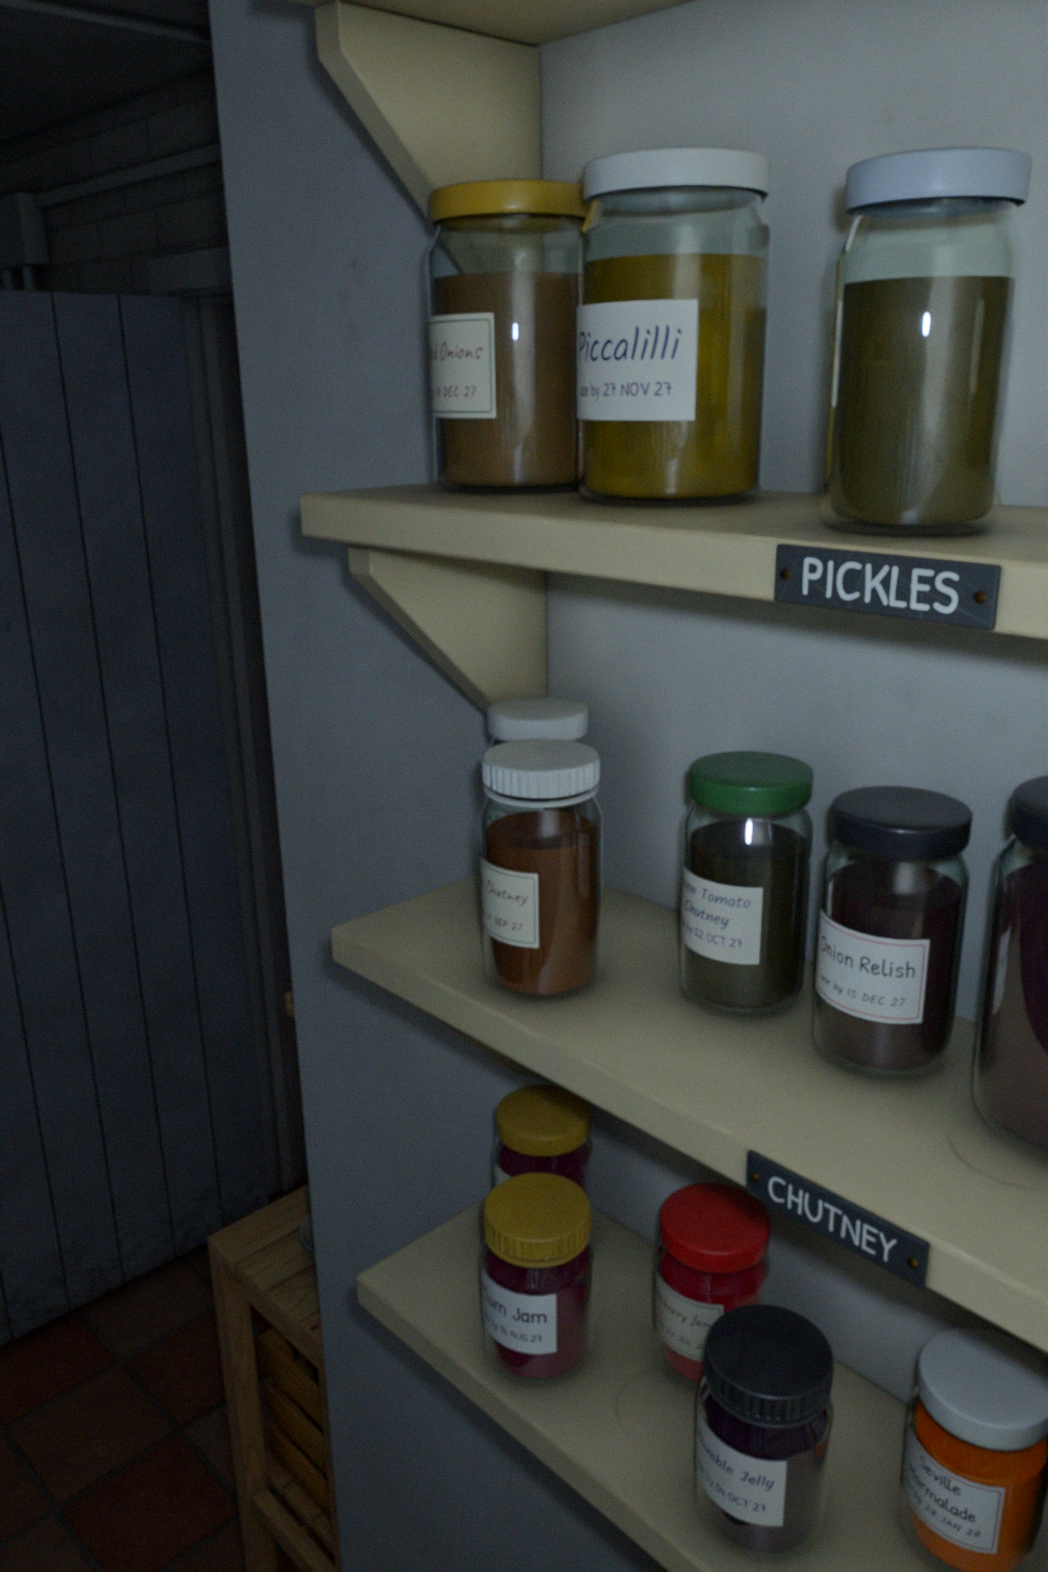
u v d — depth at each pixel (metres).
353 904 1.039
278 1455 1.631
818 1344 0.619
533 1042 0.620
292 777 1.064
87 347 2.119
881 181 0.413
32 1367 2.404
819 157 0.579
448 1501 1.161
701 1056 0.594
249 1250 1.482
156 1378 2.373
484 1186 0.991
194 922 2.521
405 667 0.909
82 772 2.286
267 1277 1.436
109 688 2.285
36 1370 2.396
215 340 2.326
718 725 0.703
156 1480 2.151
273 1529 1.579
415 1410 1.167
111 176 2.300
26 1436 2.245
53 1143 2.418
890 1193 0.492
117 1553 2.018
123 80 2.083
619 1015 0.634
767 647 0.666
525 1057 0.627
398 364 0.836
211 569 2.438
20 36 1.815
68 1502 2.115
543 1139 0.796
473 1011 0.652
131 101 2.219
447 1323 0.780
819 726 0.653
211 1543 2.032
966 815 0.545
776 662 0.664
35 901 2.281
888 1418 0.704
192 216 2.160
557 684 0.793
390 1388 1.195
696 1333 0.706
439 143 0.650
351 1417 1.275
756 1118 0.544
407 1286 0.812
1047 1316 0.436
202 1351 2.438
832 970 0.569
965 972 0.622
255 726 2.589
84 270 2.493
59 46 1.871
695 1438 0.692
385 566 0.685
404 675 0.912
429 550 0.591
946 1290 0.466
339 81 0.620
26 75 2.040
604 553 0.508
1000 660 0.571
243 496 2.452
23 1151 2.379
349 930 0.737
